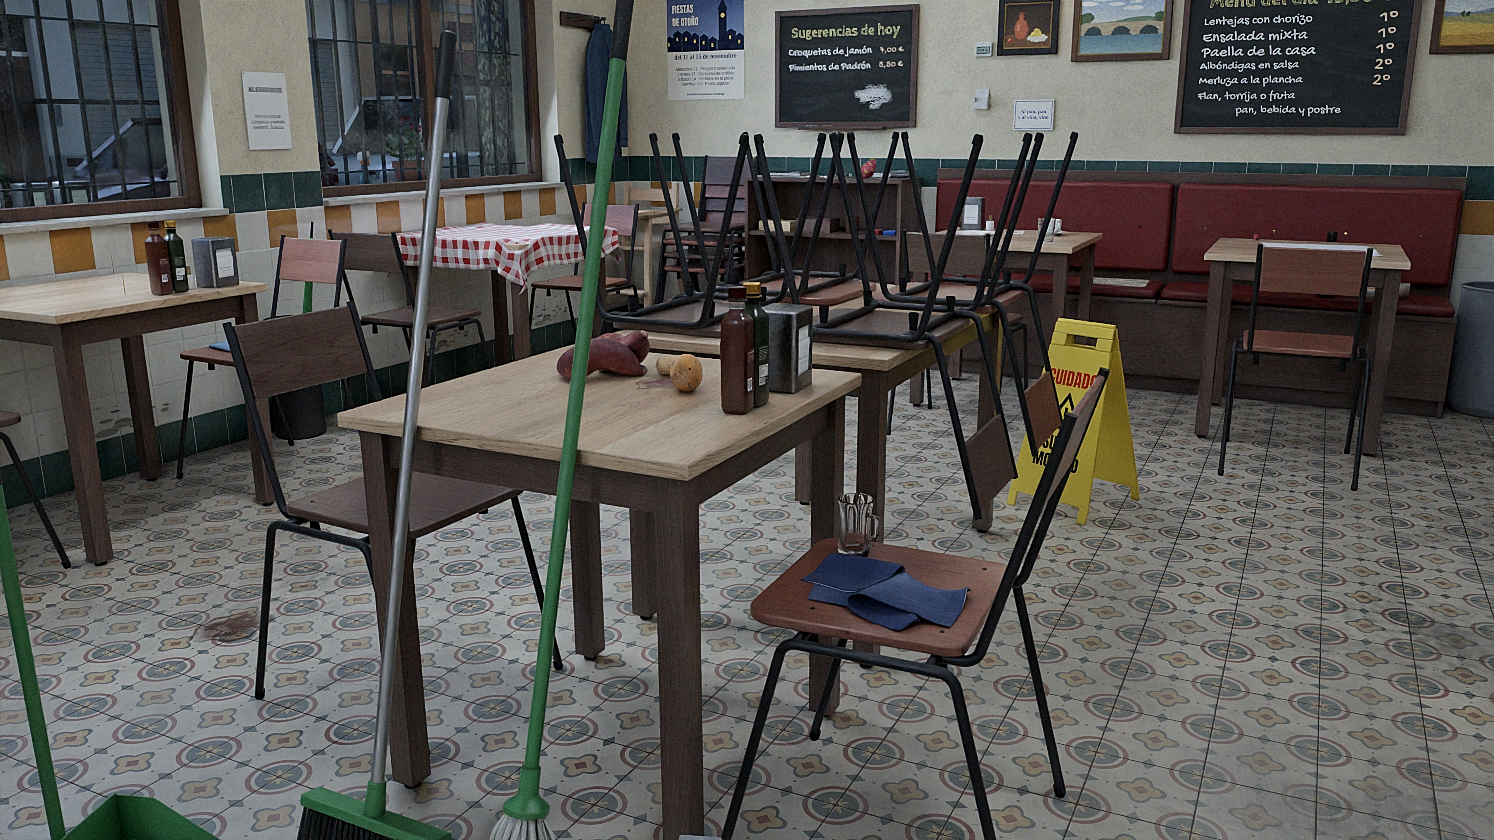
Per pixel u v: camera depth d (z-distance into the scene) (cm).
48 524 314.5
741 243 624.4
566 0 609.8
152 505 375.1
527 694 249.1
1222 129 528.0
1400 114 494.2
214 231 430.4
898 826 201.4
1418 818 202.1
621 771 219.2
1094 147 558.5
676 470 164.7
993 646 271.1
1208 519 357.5
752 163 350.9
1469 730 231.5
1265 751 224.6
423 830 182.9
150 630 281.2
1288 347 394.5
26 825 201.7
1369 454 424.7
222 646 272.5
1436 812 203.8
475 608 293.9
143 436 395.0
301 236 467.9
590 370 217.2
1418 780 213.9
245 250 444.1
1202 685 251.4
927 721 237.1
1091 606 293.4
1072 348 360.5
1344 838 196.7
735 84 637.5
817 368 249.3
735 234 659.4
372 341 510.3
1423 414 482.6
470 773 218.6
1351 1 493.7
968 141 586.1
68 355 306.5
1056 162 568.2
